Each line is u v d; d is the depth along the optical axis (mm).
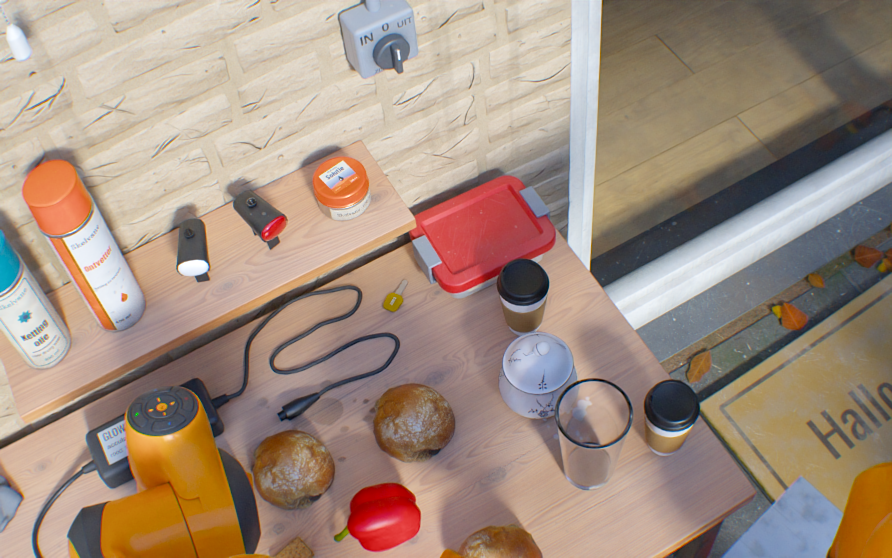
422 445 1296
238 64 1160
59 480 1349
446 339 1421
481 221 1456
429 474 1314
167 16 1062
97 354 1198
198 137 1205
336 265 1255
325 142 1319
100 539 896
